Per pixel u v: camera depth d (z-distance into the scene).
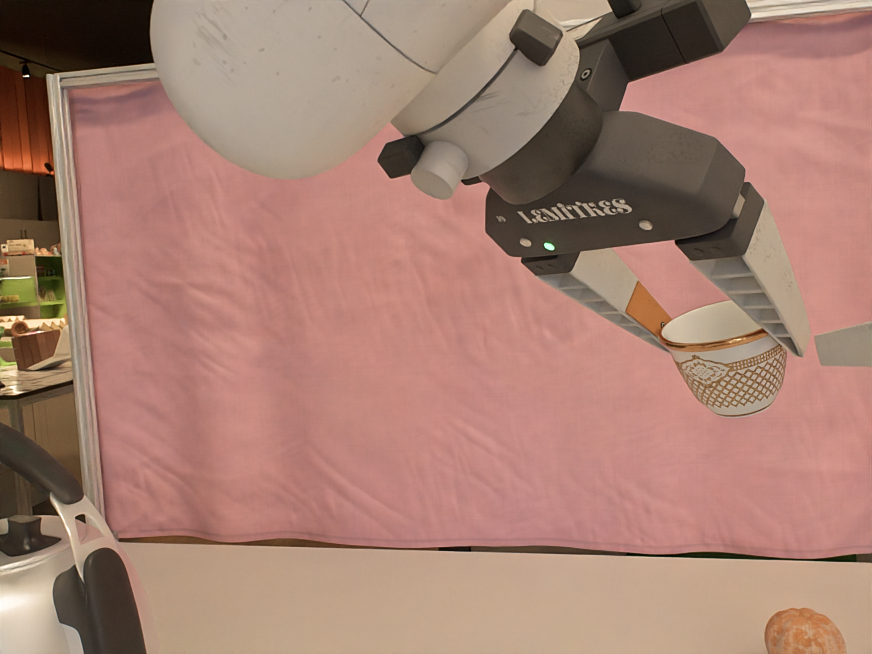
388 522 1.146
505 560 1.078
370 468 1.146
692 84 1.019
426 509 1.137
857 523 1.041
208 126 0.224
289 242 1.143
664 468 1.068
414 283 1.118
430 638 0.869
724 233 0.338
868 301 1.006
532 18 0.297
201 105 0.220
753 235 0.343
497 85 0.303
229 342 1.182
